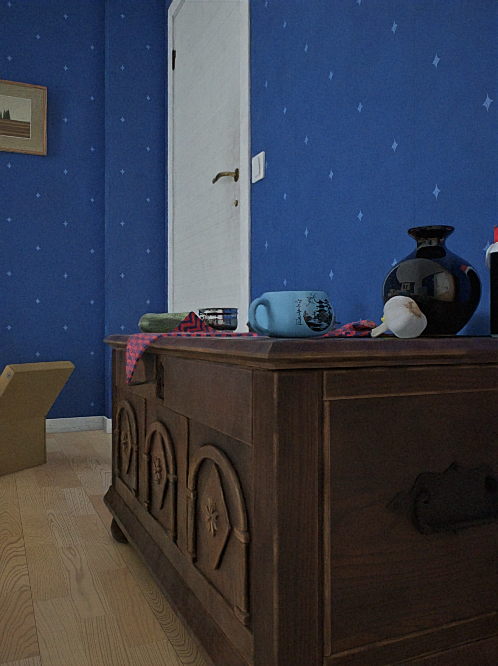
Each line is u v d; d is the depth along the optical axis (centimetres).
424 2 119.5
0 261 280.2
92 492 182.6
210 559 79.0
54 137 290.8
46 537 142.9
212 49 236.5
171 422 96.5
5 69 281.6
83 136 296.6
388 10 130.5
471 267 84.4
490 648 71.7
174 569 93.2
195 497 83.9
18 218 283.7
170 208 287.3
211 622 76.7
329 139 153.4
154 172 299.4
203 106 246.6
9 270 281.9
